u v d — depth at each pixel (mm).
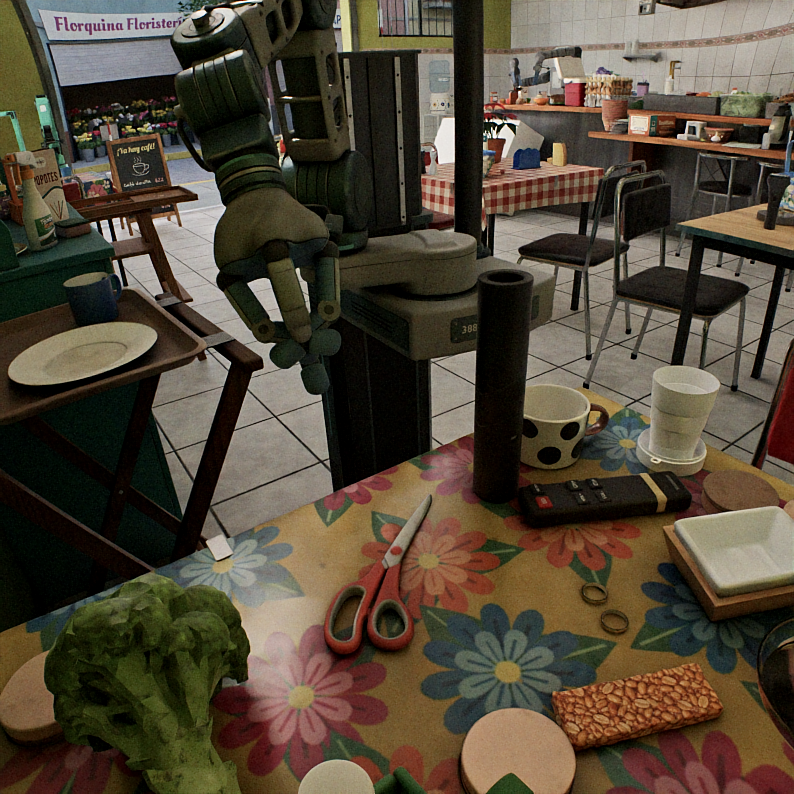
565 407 709
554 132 5151
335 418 1207
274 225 464
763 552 501
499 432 579
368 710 422
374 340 1150
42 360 890
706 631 462
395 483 663
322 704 428
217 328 1020
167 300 1143
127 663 337
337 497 645
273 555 570
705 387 648
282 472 1969
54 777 378
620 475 656
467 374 2557
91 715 341
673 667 435
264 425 2252
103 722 342
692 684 405
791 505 558
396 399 1243
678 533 506
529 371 2553
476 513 611
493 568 541
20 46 4919
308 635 485
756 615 470
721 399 2257
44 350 914
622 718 387
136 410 1227
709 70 5761
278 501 1832
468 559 553
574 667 444
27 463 1314
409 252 873
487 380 557
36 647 475
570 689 427
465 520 602
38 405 735
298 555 569
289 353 506
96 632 322
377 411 1228
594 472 664
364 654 466
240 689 441
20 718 394
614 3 6362
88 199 2667
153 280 4114
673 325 2934
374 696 432
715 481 603
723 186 3658
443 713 417
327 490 1869
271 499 1843
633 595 504
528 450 666
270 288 3806
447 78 7151
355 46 6609
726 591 445
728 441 1999
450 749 392
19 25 4874
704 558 472
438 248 876
